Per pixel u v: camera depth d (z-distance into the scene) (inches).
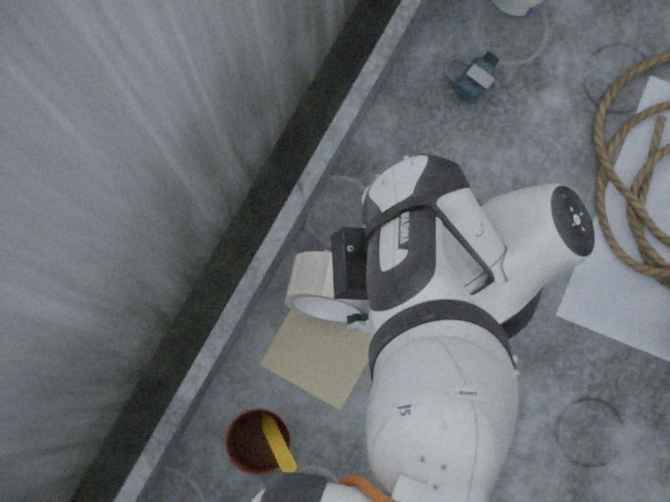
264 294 66.60
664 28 67.87
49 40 42.55
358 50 103.01
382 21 103.21
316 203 67.01
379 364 44.35
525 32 67.83
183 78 62.32
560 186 53.71
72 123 49.61
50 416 75.25
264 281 64.03
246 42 71.46
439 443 39.71
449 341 42.95
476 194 67.08
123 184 62.27
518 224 53.43
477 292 51.62
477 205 52.43
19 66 41.25
